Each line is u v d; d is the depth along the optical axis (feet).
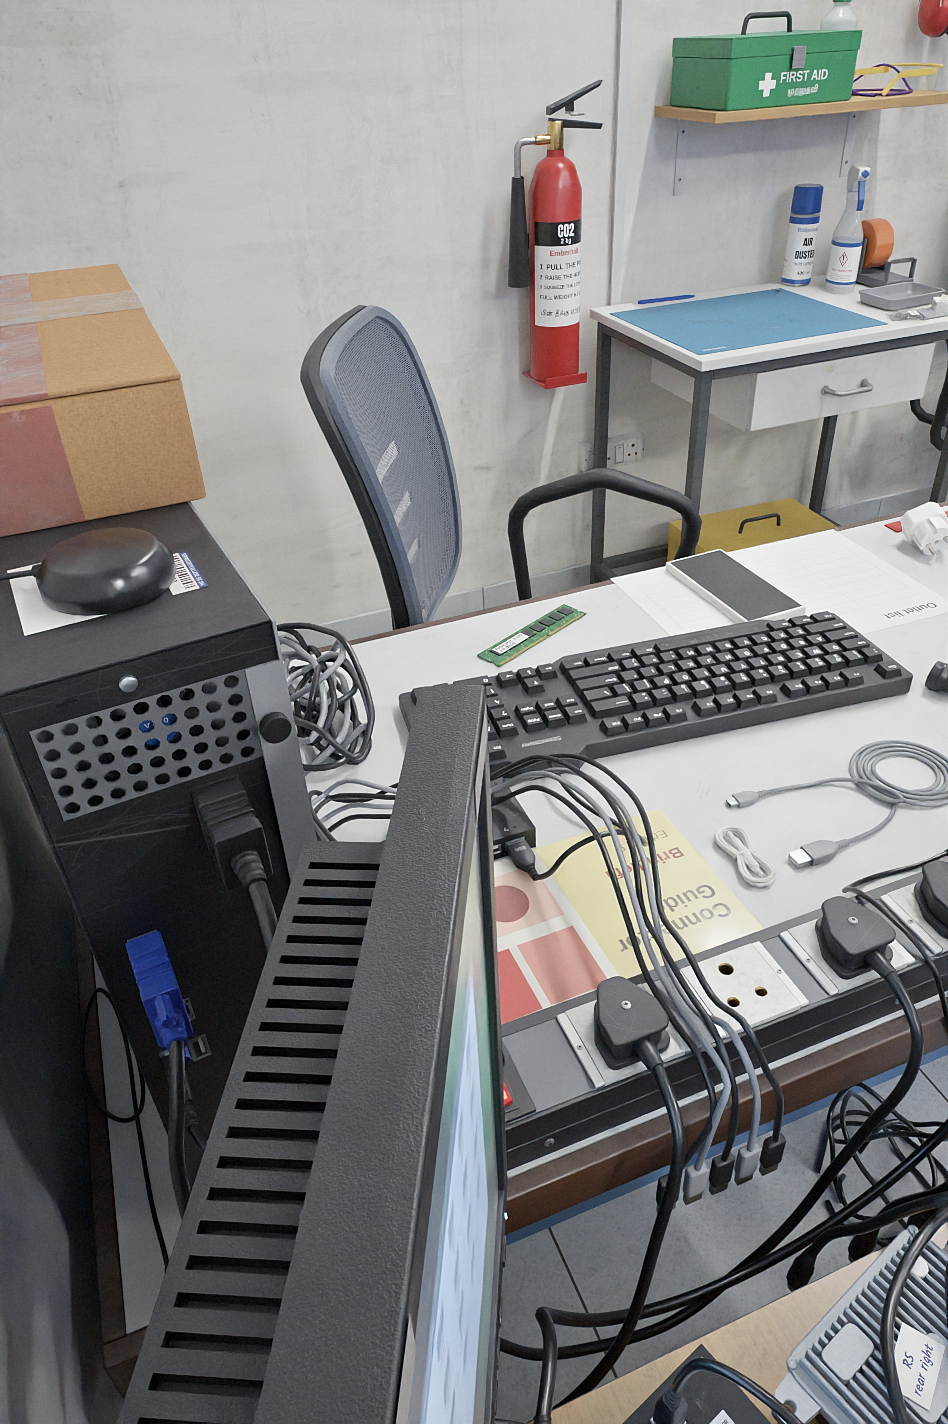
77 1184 1.888
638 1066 1.752
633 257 7.105
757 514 8.111
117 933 1.314
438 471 4.829
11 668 1.109
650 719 2.700
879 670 2.878
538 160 6.497
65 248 5.766
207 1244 0.696
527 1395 3.652
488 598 8.190
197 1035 1.486
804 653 2.971
